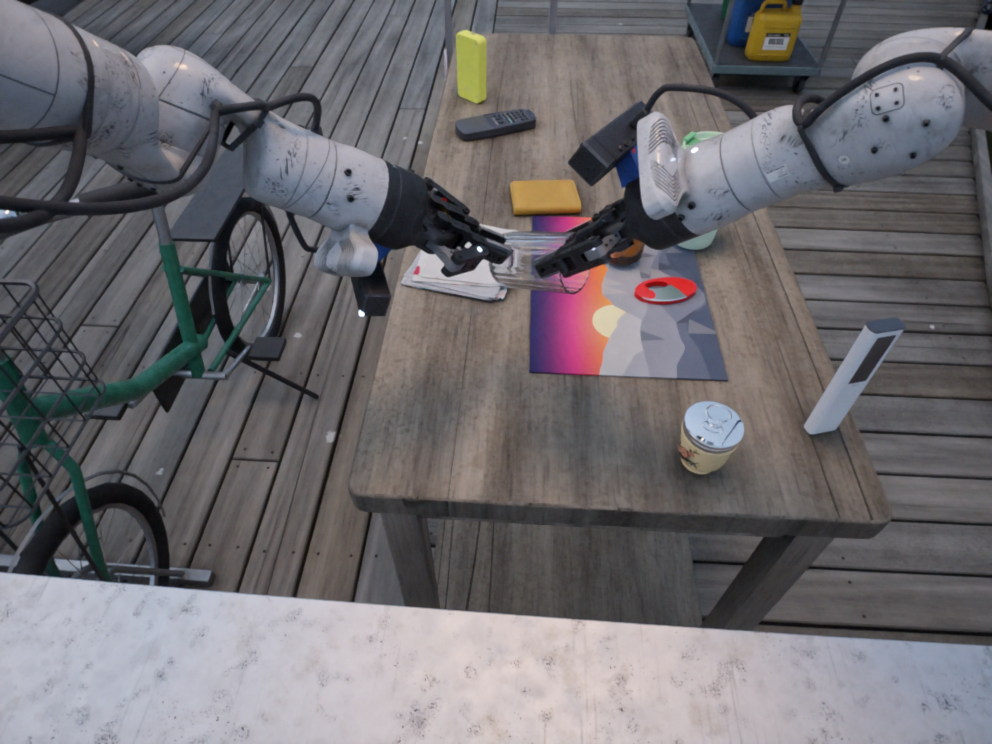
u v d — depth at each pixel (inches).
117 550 62.74
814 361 33.08
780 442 29.63
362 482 28.50
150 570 54.01
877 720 23.47
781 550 31.62
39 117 12.54
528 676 24.79
